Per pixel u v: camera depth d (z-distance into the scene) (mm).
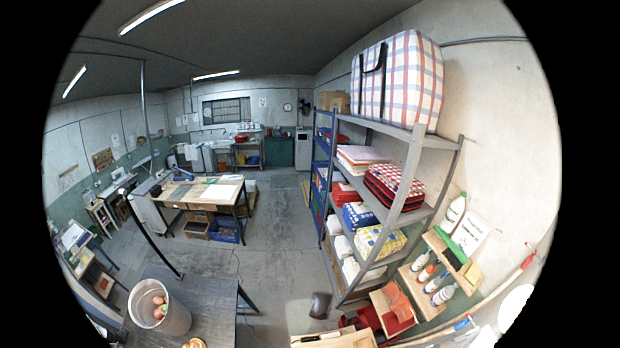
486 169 332
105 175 1370
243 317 965
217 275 1374
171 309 315
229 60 2026
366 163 1018
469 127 411
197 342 288
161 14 396
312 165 2463
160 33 615
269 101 3887
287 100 3940
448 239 427
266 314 1041
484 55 202
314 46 1661
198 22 723
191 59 1539
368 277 937
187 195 1585
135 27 336
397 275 870
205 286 652
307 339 497
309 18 948
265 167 4460
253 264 1623
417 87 444
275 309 1107
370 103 796
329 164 1468
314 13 858
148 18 348
